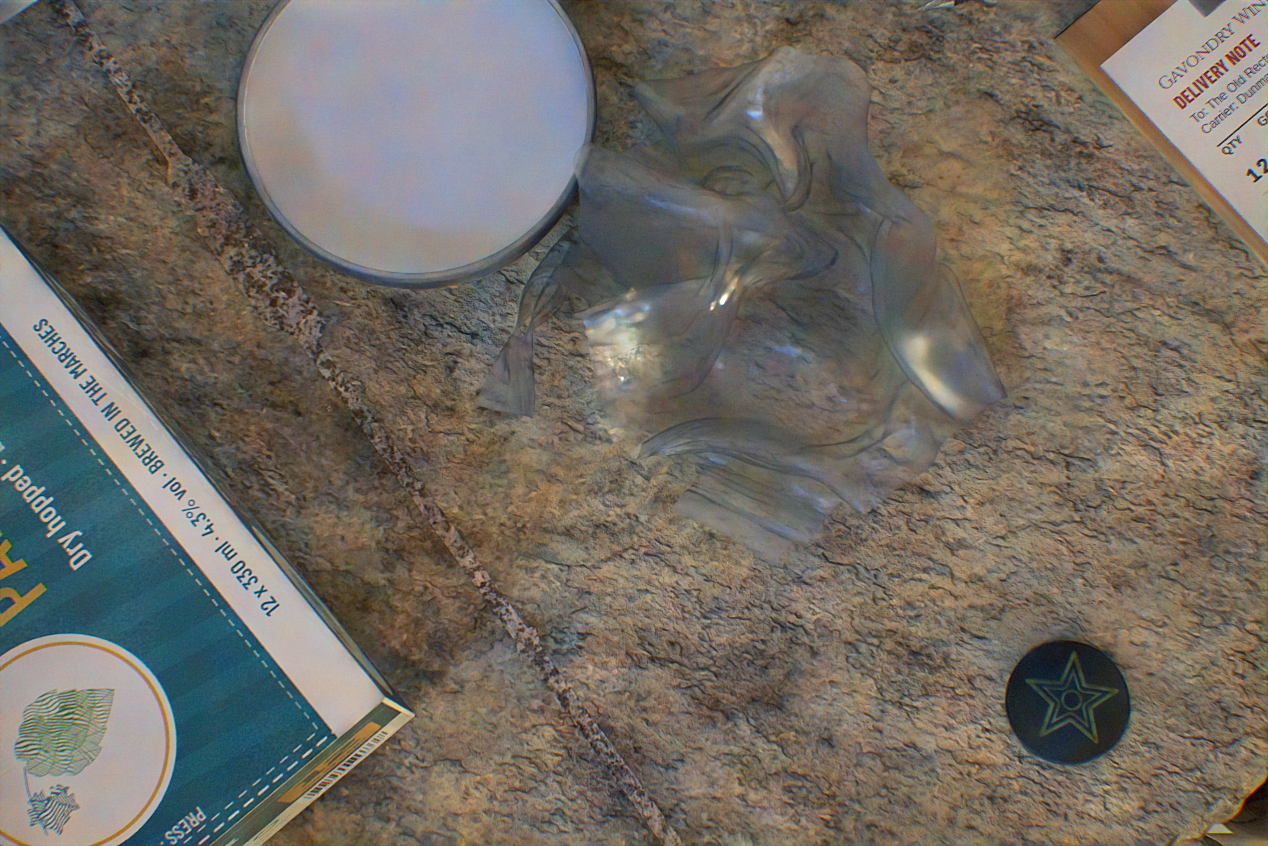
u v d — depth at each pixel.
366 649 0.982
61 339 0.886
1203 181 1.022
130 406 0.880
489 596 0.990
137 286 1.018
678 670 0.982
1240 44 1.034
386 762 0.972
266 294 1.020
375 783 0.971
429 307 1.015
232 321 1.016
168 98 1.038
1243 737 0.972
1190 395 1.004
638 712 0.978
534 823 0.968
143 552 0.867
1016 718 0.969
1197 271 1.017
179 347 1.012
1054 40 1.038
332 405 1.008
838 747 0.974
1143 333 1.010
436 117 1.026
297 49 1.025
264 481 1.000
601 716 0.976
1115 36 1.036
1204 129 1.025
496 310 1.015
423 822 0.966
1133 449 0.999
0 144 1.031
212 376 1.010
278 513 0.996
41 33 1.044
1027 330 1.012
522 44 1.031
